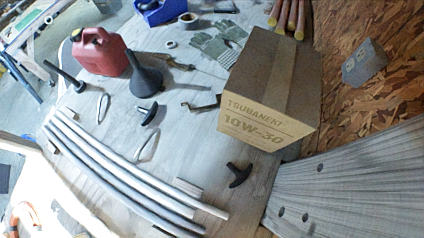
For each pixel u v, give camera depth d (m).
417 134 0.083
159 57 0.618
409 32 0.131
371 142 0.148
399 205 0.079
